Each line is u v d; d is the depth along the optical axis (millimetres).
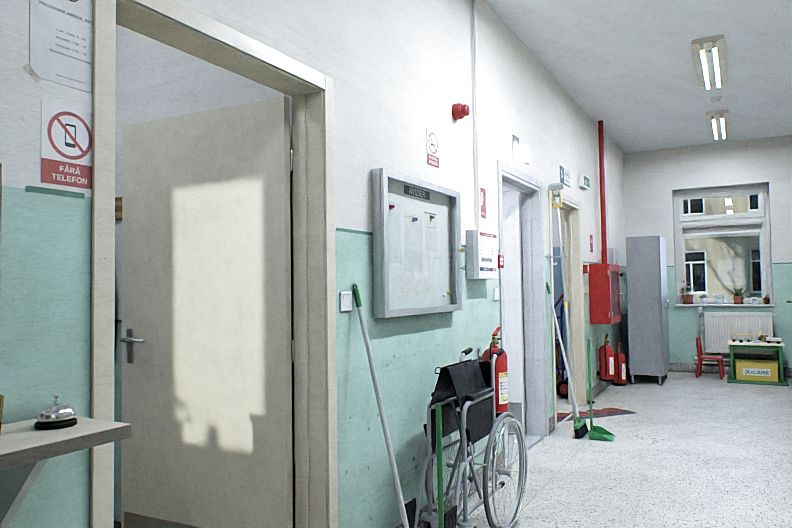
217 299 2707
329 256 2531
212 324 2715
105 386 1623
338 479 2557
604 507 3528
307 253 2553
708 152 8781
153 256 2889
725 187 8873
